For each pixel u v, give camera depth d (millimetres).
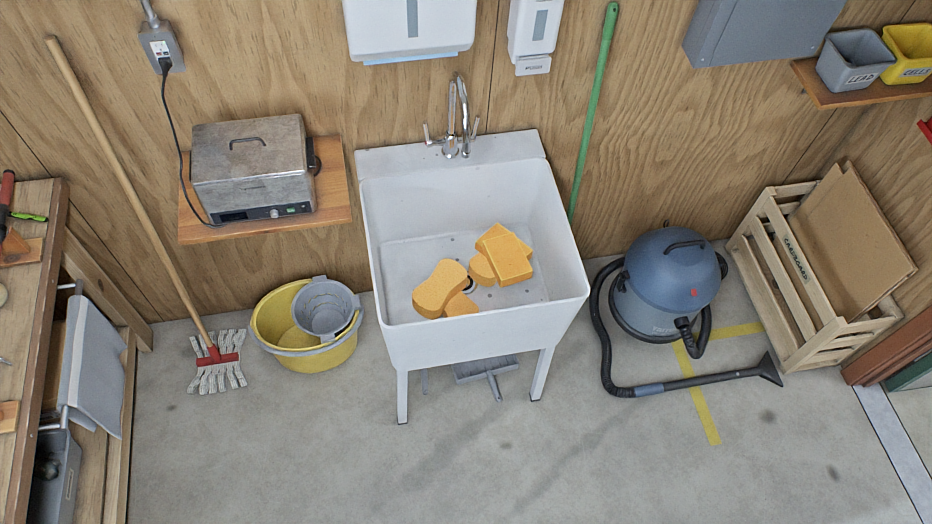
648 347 2620
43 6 1409
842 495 2357
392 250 2151
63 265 1969
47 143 1725
